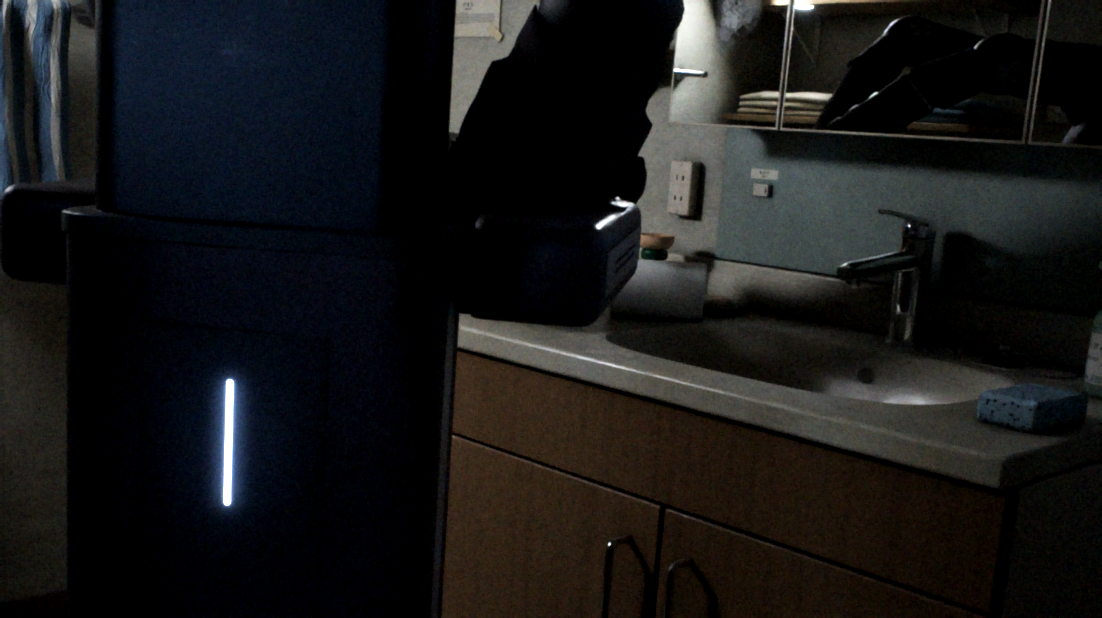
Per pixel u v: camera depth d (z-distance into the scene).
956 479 1.183
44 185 0.943
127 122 0.829
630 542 1.486
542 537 1.597
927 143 1.726
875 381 1.664
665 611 1.407
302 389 0.824
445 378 0.862
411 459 0.834
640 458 1.463
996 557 1.153
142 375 0.841
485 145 1.003
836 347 1.711
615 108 0.991
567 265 0.876
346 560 0.843
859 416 1.259
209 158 0.824
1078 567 1.276
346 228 0.818
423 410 0.833
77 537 0.877
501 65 1.007
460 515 1.713
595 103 0.981
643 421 1.455
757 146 1.931
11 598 2.345
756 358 1.779
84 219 0.829
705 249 2.036
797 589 1.317
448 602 1.748
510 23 2.324
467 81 2.424
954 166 1.700
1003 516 1.145
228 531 0.851
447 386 0.870
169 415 0.843
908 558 1.219
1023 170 1.631
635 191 1.667
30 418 2.304
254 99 0.812
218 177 0.826
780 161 1.903
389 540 0.839
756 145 1.932
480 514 1.682
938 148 1.715
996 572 1.155
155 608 0.870
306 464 0.833
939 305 1.726
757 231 1.944
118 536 0.868
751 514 1.353
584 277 0.876
